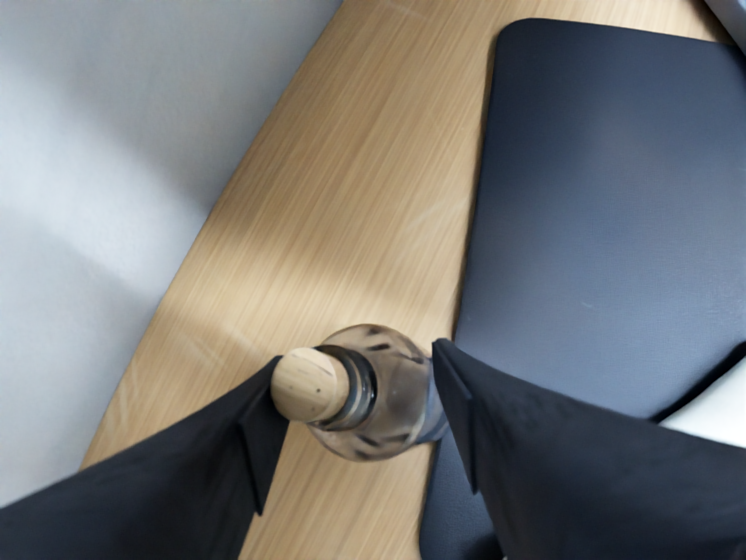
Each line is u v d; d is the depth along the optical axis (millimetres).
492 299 182
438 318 188
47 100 124
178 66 166
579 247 181
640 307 170
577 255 180
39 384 163
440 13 231
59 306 160
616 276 175
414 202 204
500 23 222
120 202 169
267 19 199
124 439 200
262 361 198
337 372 88
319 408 85
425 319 189
